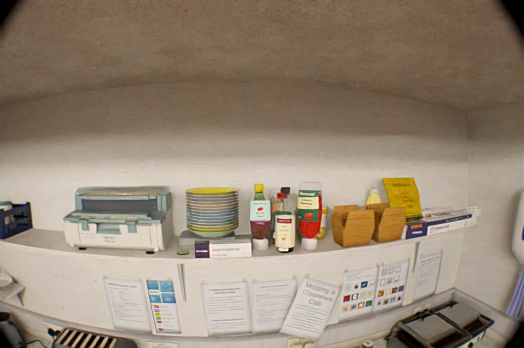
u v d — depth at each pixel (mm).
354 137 1142
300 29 591
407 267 1228
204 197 863
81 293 995
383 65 787
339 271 1167
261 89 1073
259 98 1074
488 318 857
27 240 754
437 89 954
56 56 561
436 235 926
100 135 985
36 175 938
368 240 889
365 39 611
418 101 1190
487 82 717
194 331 1084
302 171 1115
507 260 905
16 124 900
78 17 407
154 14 478
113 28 501
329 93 1116
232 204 911
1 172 894
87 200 842
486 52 495
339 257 1162
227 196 891
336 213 969
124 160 1007
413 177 1109
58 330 921
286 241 842
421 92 1041
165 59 759
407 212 995
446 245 1272
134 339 996
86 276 998
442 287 1294
